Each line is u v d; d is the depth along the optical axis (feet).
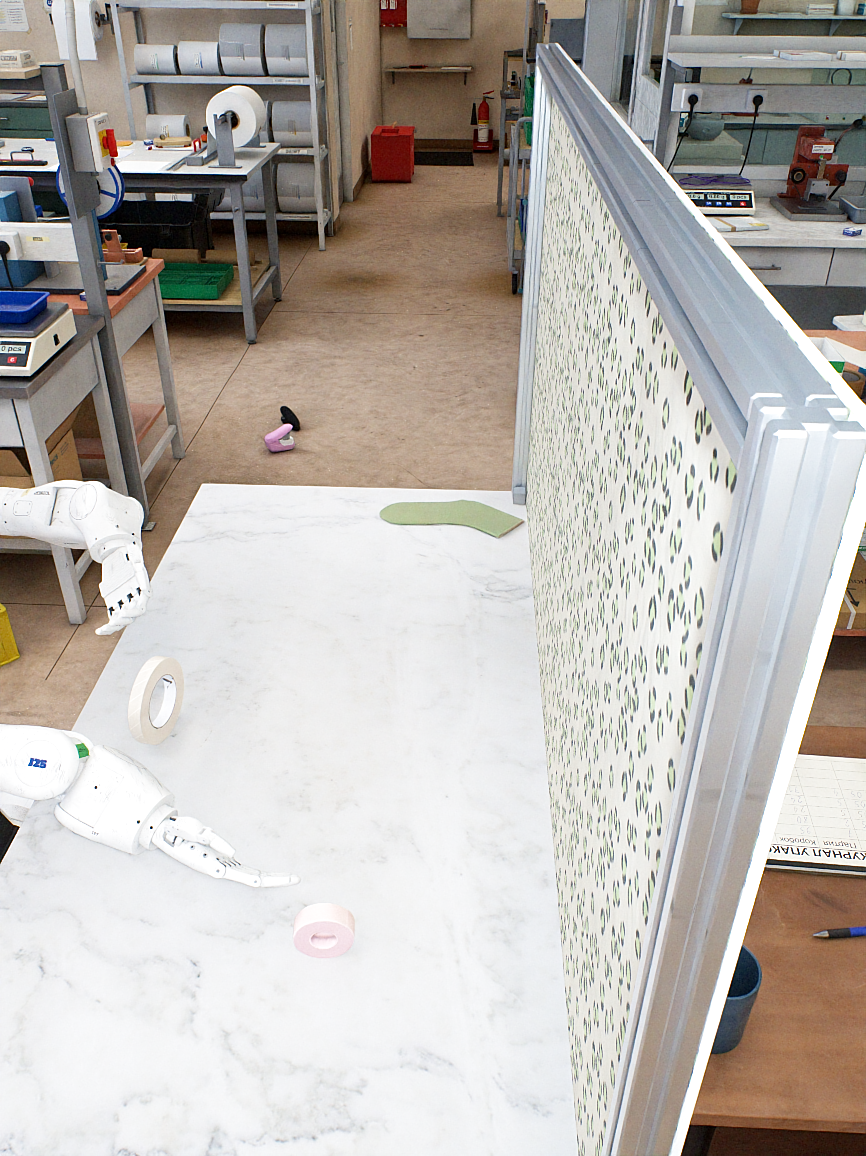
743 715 1.214
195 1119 3.118
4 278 10.271
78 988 3.509
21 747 3.660
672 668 1.864
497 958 3.624
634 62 16.021
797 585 1.080
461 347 16.503
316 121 20.310
